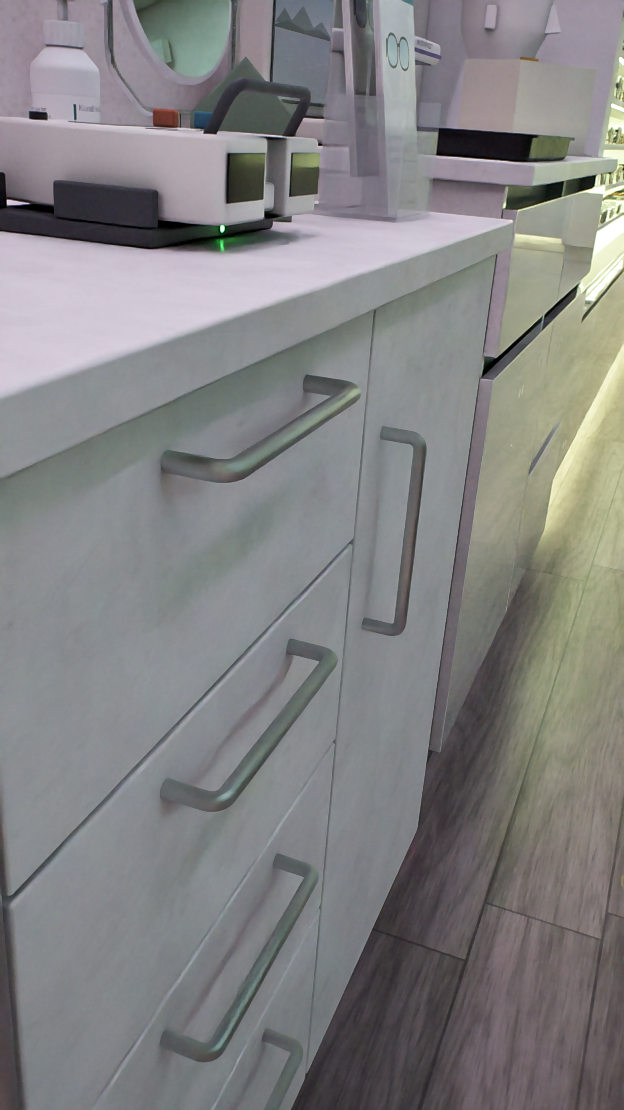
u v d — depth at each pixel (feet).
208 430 1.452
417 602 3.187
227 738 1.795
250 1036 2.383
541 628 6.600
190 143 1.850
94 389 1.071
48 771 1.223
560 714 5.629
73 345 1.114
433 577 3.358
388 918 4.091
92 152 1.931
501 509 4.940
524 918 4.142
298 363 1.741
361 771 2.920
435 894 4.237
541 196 5.010
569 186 5.895
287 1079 2.361
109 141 1.909
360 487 2.282
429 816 4.716
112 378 1.100
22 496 1.053
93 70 2.692
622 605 7.012
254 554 1.732
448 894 4.243
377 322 2.137
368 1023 3.606
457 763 5.127
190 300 1.430
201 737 1.675
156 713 1.485
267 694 1.957
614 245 13.019
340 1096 3.328
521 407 4.858
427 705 3.785
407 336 2.394
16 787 1.161
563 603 6.978
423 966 3.869
